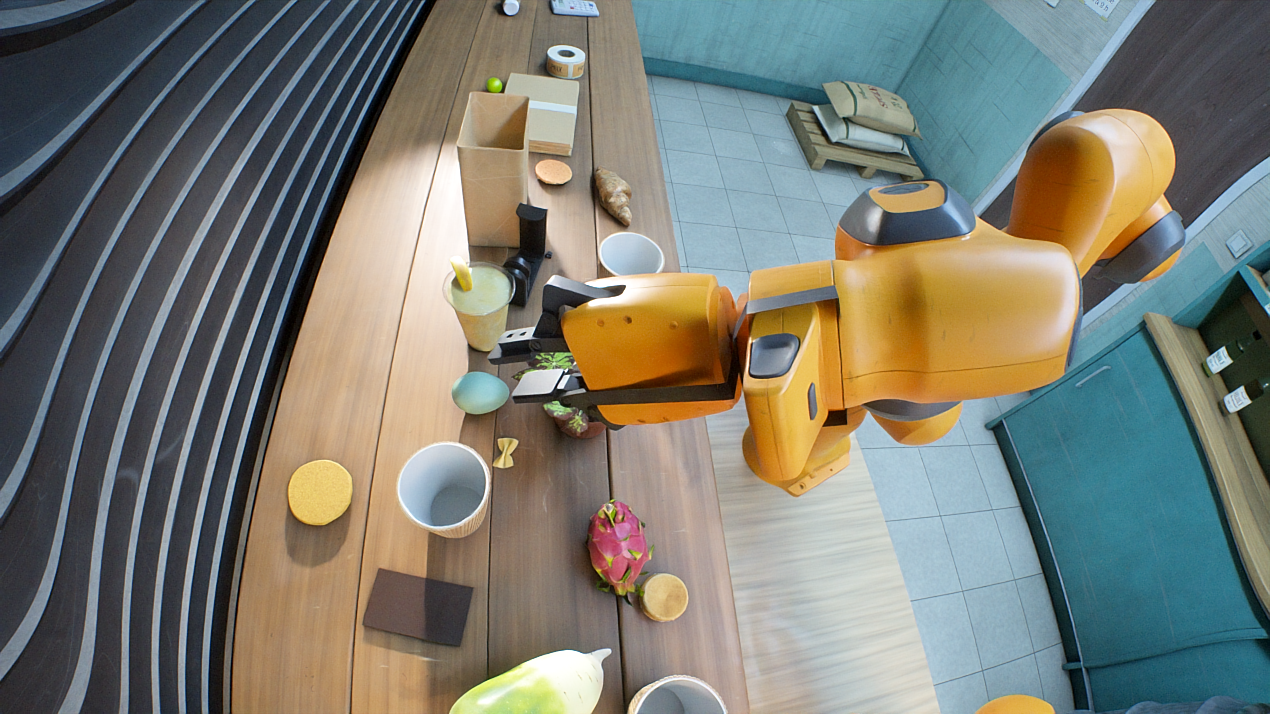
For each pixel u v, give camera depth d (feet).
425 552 1.897
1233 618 3.108
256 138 2.170
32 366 0.890
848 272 0.820
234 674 1.496
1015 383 0.744
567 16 4.442
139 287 1.470
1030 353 0.697
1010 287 0.692
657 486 2.234
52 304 0.964
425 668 1.689
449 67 3.622
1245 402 3.611
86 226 1.090
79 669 0.933
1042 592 5.652
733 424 3.027
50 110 0.861
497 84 3.436
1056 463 5.652
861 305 0.786
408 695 1.629
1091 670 4.759
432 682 1.670
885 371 0.800
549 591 1.923
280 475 1.911
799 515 2.809
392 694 1.618
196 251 1.788
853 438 3.151
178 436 1.758
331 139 3.155
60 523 0.962
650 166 3.391
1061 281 0.673
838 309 0.792
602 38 4.300
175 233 1.671
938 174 9.397
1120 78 5.293
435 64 3.616
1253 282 3.389
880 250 0.878
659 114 9.162
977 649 5.130
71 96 0.907
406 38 4.623
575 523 2.080
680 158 8.537
